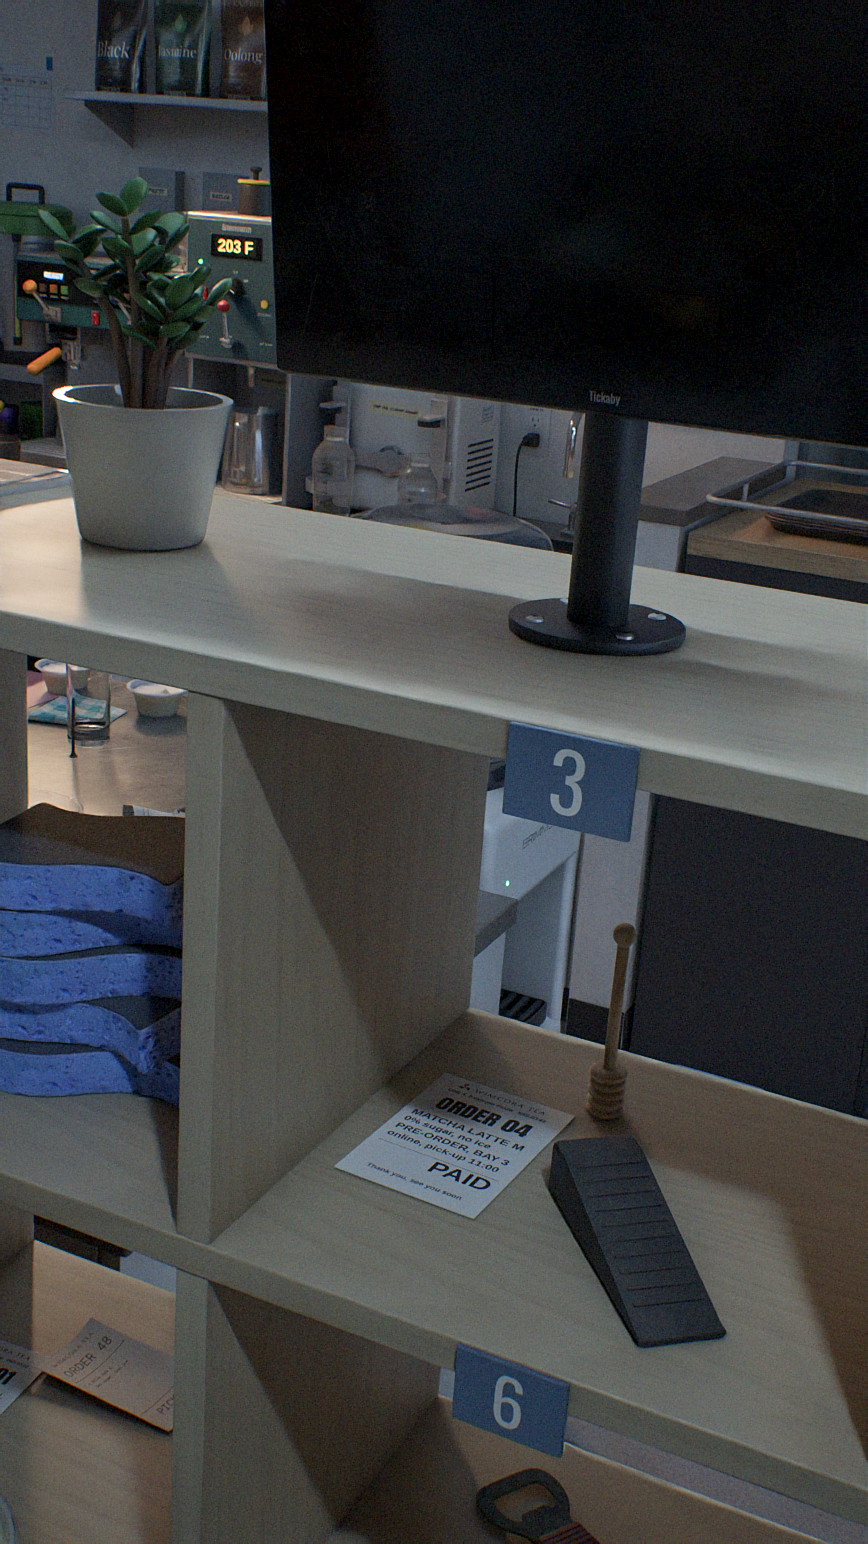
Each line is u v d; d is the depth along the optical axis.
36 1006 0.910
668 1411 0.721
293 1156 0.869
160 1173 0.860
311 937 0.837
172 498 0.872
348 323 0.780
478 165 0.725
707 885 3.346
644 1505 1.060
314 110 0.748
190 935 0.761
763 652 0.777
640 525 3.200
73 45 4.203
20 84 4.294
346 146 0.748
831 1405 0.731
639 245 0.708
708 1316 0.772
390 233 0.755
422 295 0.758
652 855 3.380
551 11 0.687
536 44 0.694
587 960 3.496
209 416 0.865
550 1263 0.812
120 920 0.903
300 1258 0.802
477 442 3.839
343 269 0.770
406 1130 0.910
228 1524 0.888
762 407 0.713
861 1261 0.830
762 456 3.743
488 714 0.667
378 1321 0.772
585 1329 0.768
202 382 3.887
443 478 3.756
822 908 3.256
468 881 1.005
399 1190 0.857
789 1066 3.374
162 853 0.889
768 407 0.712
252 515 0.982
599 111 0.694
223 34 3.875
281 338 0.800
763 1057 3.393
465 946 1.022
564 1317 0.775
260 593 0.816
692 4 0.662
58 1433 1.084
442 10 0.706
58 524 0.926
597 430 0.751
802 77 0.655
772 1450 0.703
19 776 1.143
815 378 0.697
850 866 3.210
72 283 3.933
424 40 0.714
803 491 3.662
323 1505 0.999
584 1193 0.825
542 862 2.175
